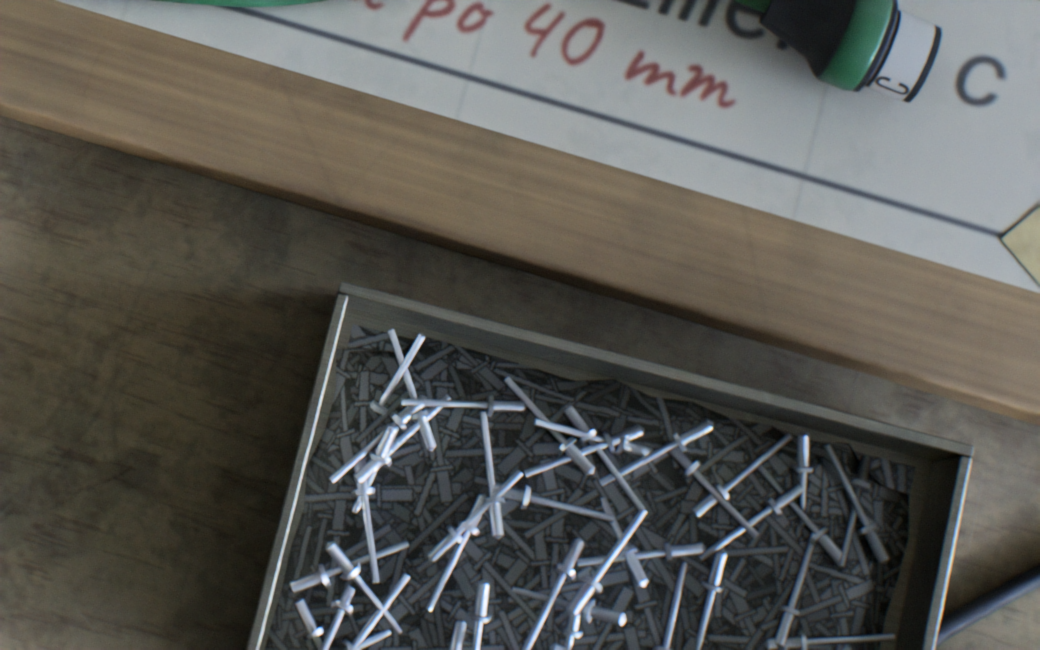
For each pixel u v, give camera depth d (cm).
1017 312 62.9
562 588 61.8
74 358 63.7
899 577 62.4
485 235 62.8
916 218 63.3
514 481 61.8
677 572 61.8
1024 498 63.8
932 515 61.7
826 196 63.3
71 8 63.7
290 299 64.2
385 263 64.5
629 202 63.1
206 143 63.1
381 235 64.6
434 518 62.3
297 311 64.1
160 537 62.8
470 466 62.5
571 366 63.4
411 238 64.6
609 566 61.9
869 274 63.0
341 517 62.4
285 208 64.7
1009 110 63.9
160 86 63.3
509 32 63.9
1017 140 63.8
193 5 63.7
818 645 61.4
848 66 61.8
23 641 62.2
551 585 61.8
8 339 63.7
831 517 62.0
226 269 64.3
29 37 63.5
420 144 63.3
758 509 62.1
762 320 62.6
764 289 62.8
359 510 62.4
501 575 61.9
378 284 64.3
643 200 63.2
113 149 64.8
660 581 61.8
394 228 63.7
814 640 61.0
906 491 62.4
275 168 63.0
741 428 62.8
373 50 63.7
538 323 64.3
